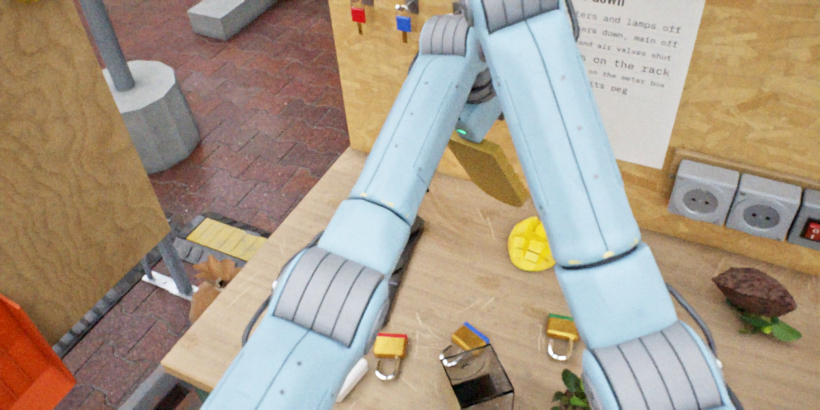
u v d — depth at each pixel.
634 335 0.563
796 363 0.966
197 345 1.058
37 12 1.488
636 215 1.169
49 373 1.730
